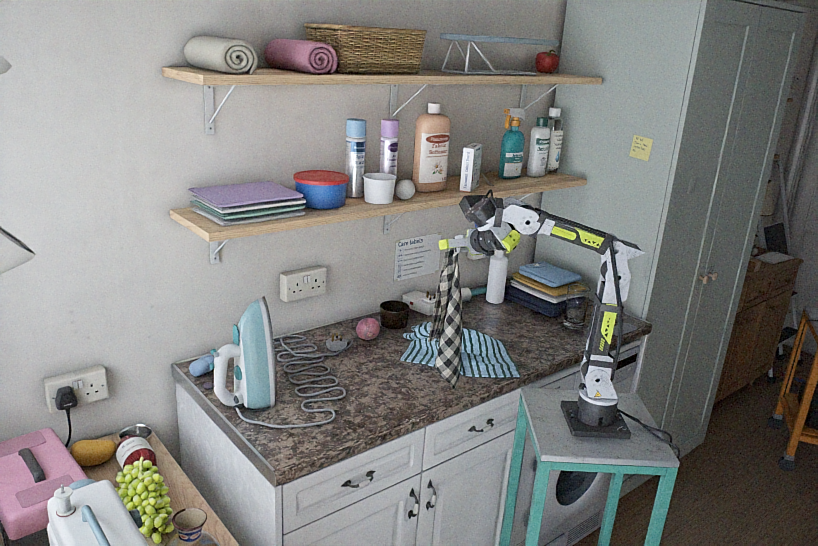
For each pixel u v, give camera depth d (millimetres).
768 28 2346
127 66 1578
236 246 1908
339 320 2228
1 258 538
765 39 2372
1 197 1492
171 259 1796
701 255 2539
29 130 1488
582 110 2466
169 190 1735
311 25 1754
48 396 1658
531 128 2548
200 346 1932
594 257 2537
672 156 2223
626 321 2368
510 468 1889
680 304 2568
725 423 3482
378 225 2216
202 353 1943
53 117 1511
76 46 1496
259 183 1835
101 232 1657
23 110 1468
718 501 2871
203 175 1781
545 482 1545
